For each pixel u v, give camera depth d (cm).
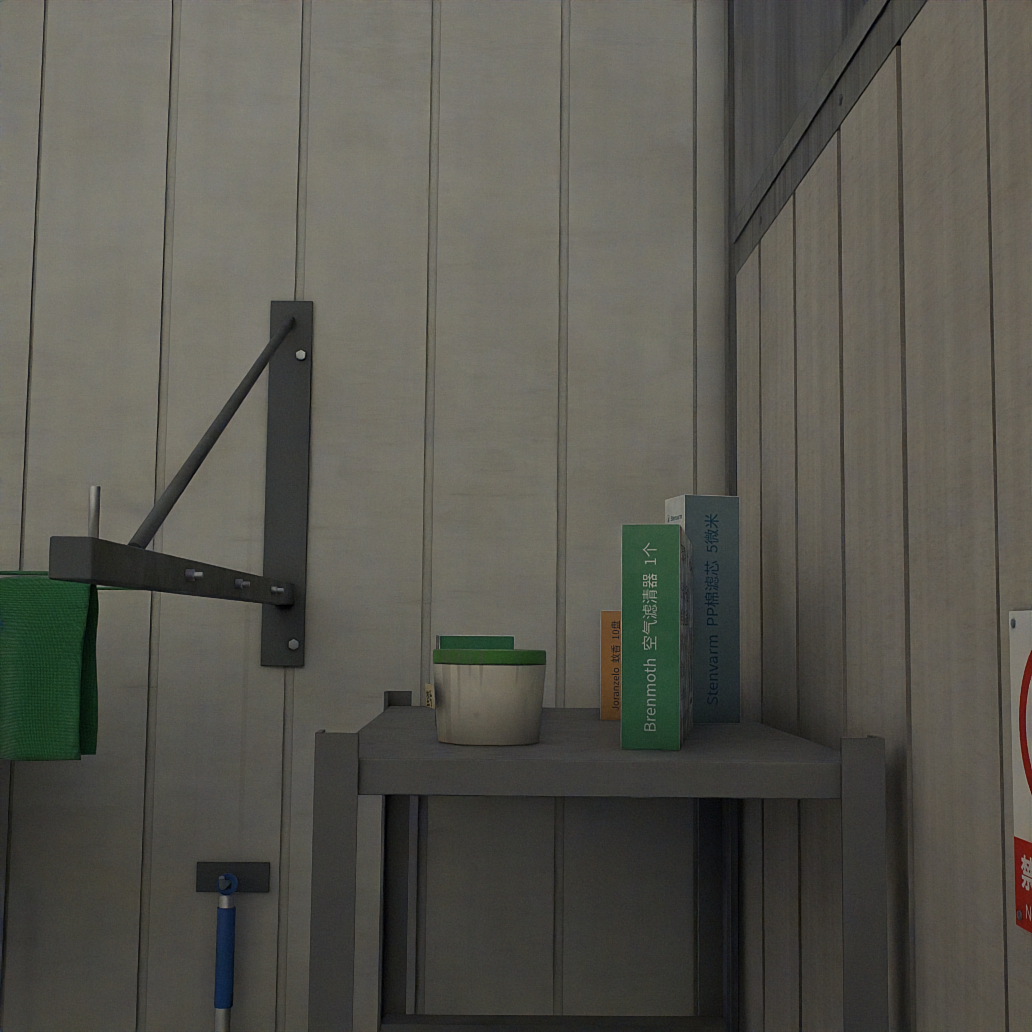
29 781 180.1
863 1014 103.2
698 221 188.8
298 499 183.6
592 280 187.7
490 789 104.9
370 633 182.7
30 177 187.6
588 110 190.0
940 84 99.8
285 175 188.3
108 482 184.0
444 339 186.6
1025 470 83.0
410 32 190.5
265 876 179.1
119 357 185.6
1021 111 84.3
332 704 181.8
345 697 181.9
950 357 96.8
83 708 140.3
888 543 111.3
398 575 183.5
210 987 178.1
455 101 189.7
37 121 188.4
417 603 183.2
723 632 149.6
